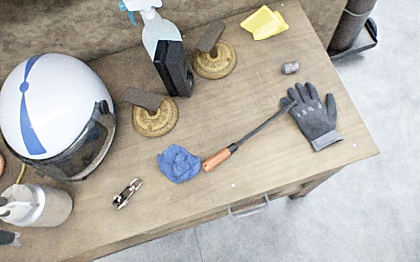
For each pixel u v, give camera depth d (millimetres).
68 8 767
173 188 787
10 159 860
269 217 1590
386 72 1827
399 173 1609
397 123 1708
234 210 1234
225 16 971
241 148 808
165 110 846
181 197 776
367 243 1503
